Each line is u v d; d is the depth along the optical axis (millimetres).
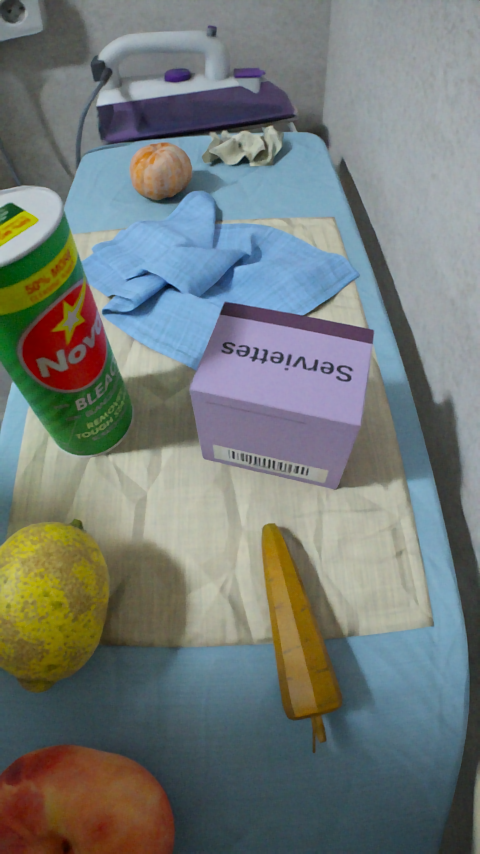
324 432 264
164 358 385
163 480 330
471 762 312
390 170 452
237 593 288
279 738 243
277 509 316
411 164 396
